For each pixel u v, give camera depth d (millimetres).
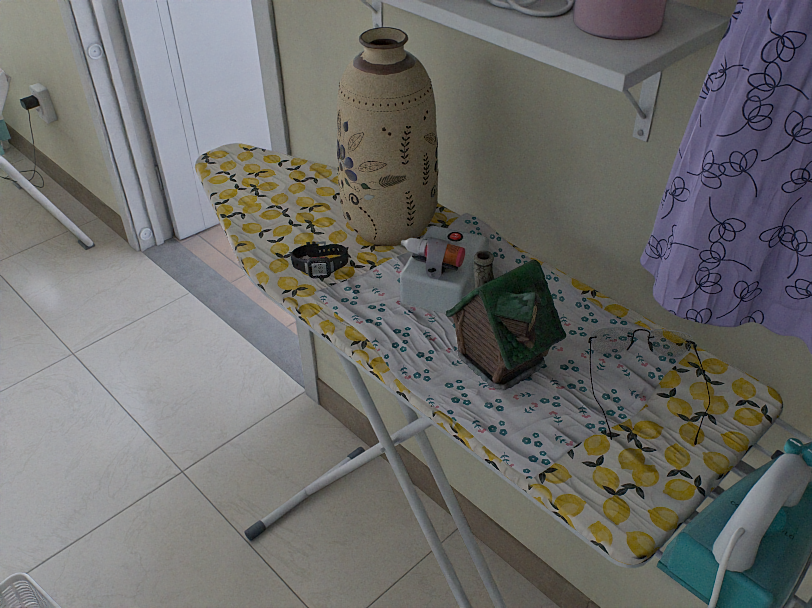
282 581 1794
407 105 1068
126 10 2258
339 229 1261
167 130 2530
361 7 1310
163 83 2441
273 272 1181
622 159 1065
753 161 683
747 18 639
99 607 1753
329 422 2146
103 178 2676
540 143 1160
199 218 2779
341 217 1286
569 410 967
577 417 958
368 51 1060
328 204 1315
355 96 1069
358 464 1625
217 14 2440
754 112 656
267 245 1232
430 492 1942
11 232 2838
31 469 2042
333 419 2154
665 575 1420
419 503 1442
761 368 1057
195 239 2789
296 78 1547
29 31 2538
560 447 924
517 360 942
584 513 857
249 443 2096
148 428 2140
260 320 2456
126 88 2417
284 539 1876
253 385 2254
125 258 2712
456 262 1056
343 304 1122
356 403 2035
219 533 1891
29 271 2665
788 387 1040
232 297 2541
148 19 2312
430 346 1056
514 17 878
